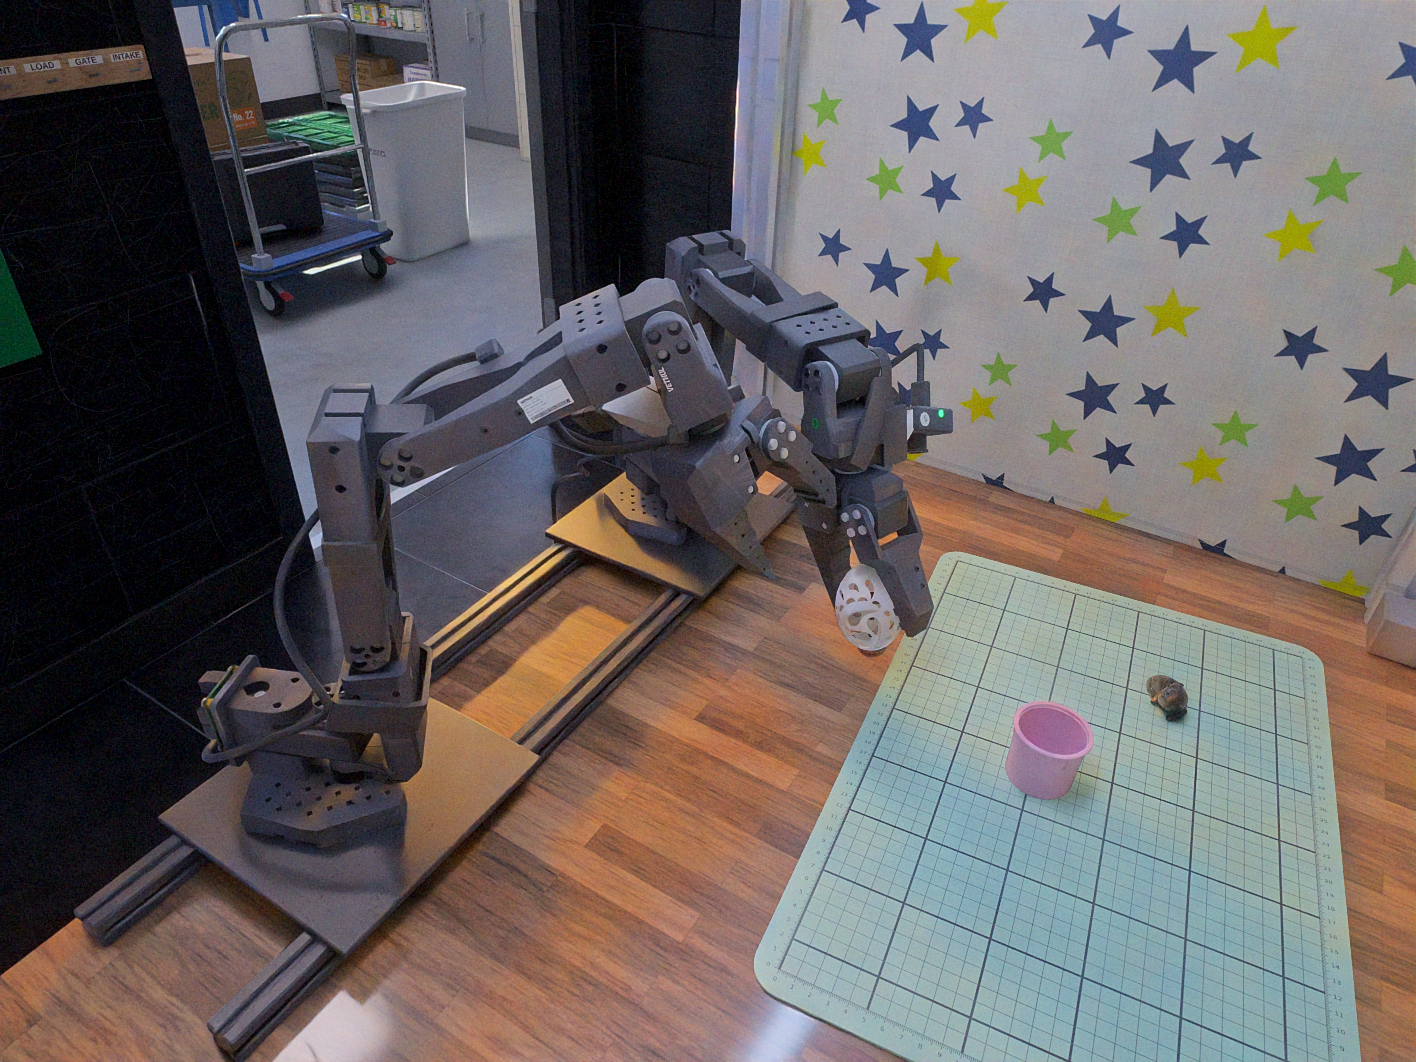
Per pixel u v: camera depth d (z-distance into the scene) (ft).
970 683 2.297
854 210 2.875
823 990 1.653
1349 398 2.416
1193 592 2.633
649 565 2.521
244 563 6.588
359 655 1.599
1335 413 2.450
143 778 5.395
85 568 5.664
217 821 1.813
